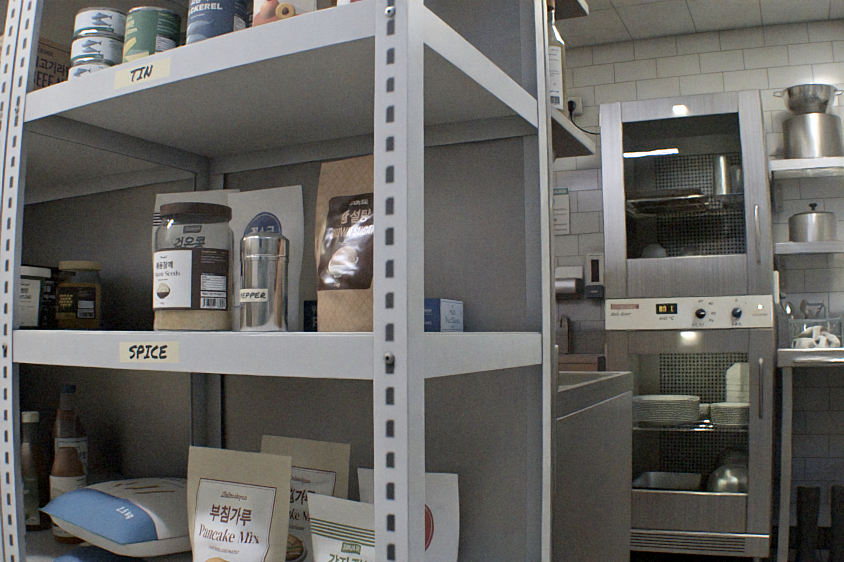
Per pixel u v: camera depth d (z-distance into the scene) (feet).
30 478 4.095
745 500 8.412
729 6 9.807
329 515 2.698
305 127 3.980
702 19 10.316
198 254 2.934
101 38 3.338
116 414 4.933
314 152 4.290
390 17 2.423
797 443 9.899
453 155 3.951
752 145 8.628
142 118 3.705
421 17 2.490
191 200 3.671
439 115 3.784
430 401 3.924
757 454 8.395
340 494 3.198
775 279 8.690
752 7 9.781
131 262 4.941
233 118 3.772
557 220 11.613
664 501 8.830
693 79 10.830
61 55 3.799
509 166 3.813
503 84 3.205
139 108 3.532
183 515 3.195
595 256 11.057
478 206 3.874
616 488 4.911
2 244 3.278
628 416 5.282
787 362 8.275
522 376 3.718
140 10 3.159
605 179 9.400
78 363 2.992
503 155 3.831
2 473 3.204
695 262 8.860
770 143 10.301
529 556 3.610
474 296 3.854
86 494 3.209
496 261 3.814
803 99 9.358
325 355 2.458
